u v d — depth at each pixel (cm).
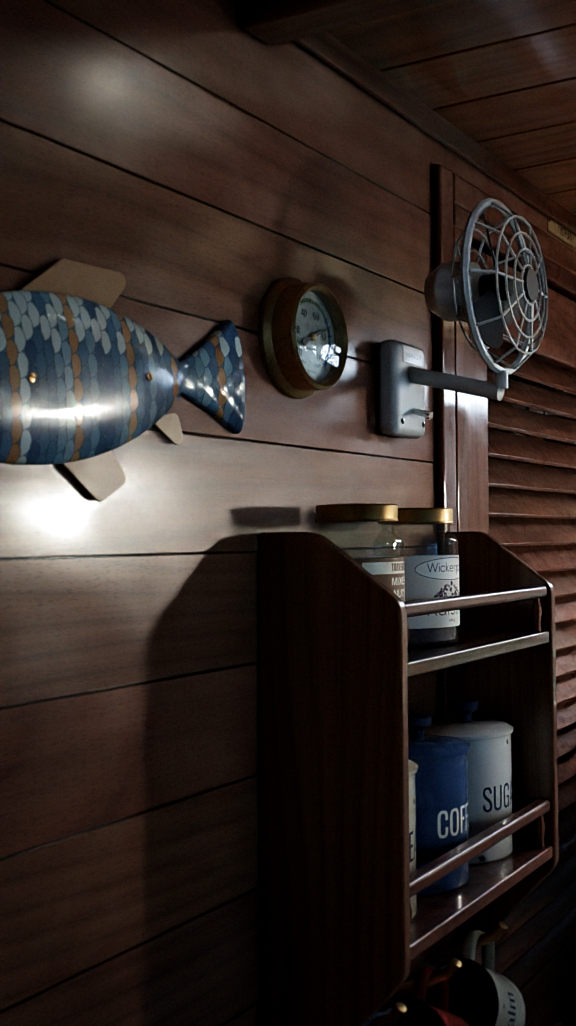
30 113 75.5
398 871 91.7
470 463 137.4
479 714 125.6
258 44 99.5
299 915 94.3
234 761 93.3
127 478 82.8
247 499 96.0
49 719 75.4
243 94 97.2
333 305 104.5
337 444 109.4
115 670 81.1
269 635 96.2
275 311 98.6
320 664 94.6
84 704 78.3
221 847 91.4
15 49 74.5
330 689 94.2
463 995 123.4
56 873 75.5
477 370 140.1
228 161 95.0
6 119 73.6
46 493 75.7
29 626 74.1
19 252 74.3
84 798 78.0
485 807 116.0
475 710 125.8
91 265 79.4
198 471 90.2
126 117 83.9
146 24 86.2
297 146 104.6
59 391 75.0
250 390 96.8
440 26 109.1
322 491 106.7
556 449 169.3
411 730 110.1
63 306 76.2
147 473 84.8
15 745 72.7
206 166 92.3
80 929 77.3
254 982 94.9
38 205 75.9
